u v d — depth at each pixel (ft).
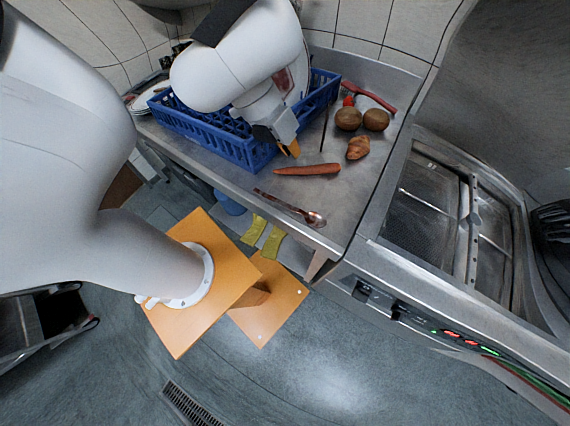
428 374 2.633
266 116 0.856
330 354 2.923
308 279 3.031
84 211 0.278
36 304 2.511
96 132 0.274
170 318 0.836
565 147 1.025
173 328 0.811
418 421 2.088
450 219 1.645
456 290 0.959
